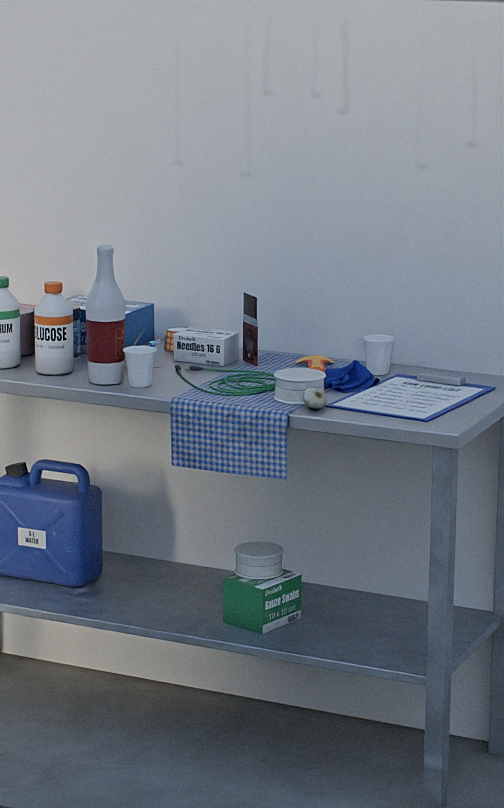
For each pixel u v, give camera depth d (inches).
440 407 159.53
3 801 166.62
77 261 185.92
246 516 184.28
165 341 179.04
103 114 181.56
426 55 167.88
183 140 178.81
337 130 172.58
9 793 168.09
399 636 168.16
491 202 168.27
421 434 153.63
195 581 181.07
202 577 182.12
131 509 189.22
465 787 169.79
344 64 171.04
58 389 166.21
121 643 192.88
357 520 179.70
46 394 166.79
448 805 166.45
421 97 168.84
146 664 192.21
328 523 180.96
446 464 154.17
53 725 181.71
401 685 181.40
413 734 180.31
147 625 170.26
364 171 172.36
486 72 166.07
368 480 178.42
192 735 179.78
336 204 174.07
